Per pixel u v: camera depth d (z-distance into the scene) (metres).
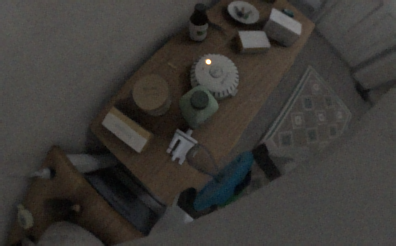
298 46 0.464
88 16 0.193
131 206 0.545
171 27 0.417
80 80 0.277
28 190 0.273
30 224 0.248
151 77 0.326
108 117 0.340
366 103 1.367
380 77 1.080
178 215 0.098
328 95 1.305
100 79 0.332
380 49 0.938
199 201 0.088
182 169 0.379
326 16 1.188
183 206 0.101
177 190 0.370
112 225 0.289
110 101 0.388
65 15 0.157
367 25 0.898
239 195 0.084
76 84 0.274
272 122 1.209
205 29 0.380
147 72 0.407
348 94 1.347
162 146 0.383
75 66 0.242
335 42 1.337
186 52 0.424
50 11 0.132
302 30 0.479
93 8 0.189
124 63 0.369
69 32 0.183
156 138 0.384
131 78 0.401
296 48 0.461
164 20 0.368
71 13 0.163
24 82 0.160
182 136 0.366
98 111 0.408
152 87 0.323
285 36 0.422
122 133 0.337
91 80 0.307
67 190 0.289
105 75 0.338
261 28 0.460
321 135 1.235
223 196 0.077
